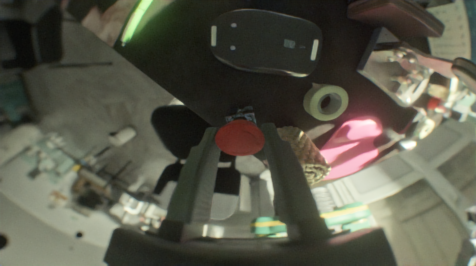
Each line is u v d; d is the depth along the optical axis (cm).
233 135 8.5
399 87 7.3
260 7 5.6
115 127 105.8
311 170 9.7
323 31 6.7
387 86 8.4
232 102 13.9
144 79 68.9
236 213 123.2
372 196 53.8
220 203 48.3
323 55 8.8
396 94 8.0
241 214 121.9
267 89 12.5
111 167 196.2
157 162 151.2
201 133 50.2
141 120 98.2
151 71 10.7
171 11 5.4
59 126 106.7
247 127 8.0
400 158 53.5
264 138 8.6
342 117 14.1
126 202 327.7
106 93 73.5
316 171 10.1
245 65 7.9
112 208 279.3
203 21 6.9
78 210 258.4
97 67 52.5
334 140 16.6
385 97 10.5
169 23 6.6
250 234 92.4
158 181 53.8
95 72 55.5
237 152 9.9
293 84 11.8
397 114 11.8
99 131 112.0
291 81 11.5
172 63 10.2
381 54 5.6
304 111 14.1
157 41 8.0
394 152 18.7
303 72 8.5
